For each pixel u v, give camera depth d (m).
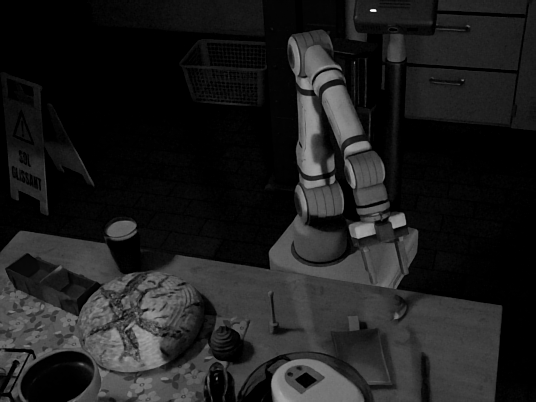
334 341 1.486
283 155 3.289
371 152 1.506
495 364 1.431
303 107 1.777
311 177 1.862
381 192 1.505
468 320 1.531
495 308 1.554
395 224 1.518
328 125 1.819
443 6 3.238
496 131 3.582
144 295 1.552
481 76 3.370
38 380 1.359
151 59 4.589
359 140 1.515
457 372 1.422
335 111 1.565
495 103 3.425
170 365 1.488
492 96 3.410
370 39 4.083
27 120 3.205
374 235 1.510
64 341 1.564
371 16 1.623
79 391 1.407
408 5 1.608
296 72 1.723
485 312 1.547
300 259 2.001
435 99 3.506
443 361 1.447
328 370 1.128
